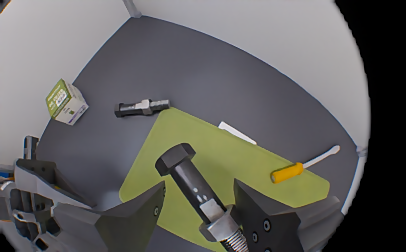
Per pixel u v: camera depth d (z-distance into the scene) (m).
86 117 0.347
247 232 0.068
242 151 0.252
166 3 0.314
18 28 0.166
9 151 0.269
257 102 0.272
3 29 0.129
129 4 0.369
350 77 0.113
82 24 0.313
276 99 0.264
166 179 0.267
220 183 0.245
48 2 0.193
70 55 0.340
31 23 0.190
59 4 0.221
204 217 0.089
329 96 0.195
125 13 0.401
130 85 0.343
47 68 0.299
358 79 0.093
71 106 0.310
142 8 0.383
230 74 0.300
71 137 0.343
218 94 0.293
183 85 0.315
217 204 0.091
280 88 0.267
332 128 0.208
